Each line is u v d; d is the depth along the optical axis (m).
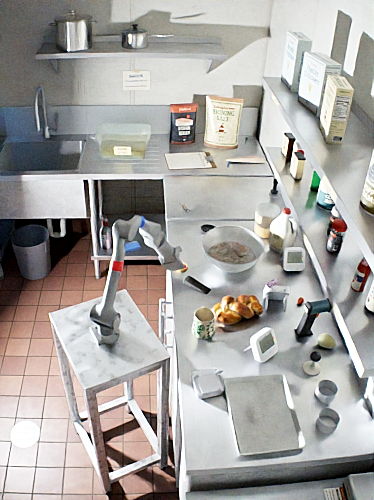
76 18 2.775
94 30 3.060
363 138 1.687
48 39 3.053
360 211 1.286
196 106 3.319
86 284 3.552
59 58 2.868
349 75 1.918
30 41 3.053
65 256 3.794
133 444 2.551
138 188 3.841
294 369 1.889
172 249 2.185
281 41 2.882
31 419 2.619
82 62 3.186
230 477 1.586
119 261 1.837
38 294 3.434
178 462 2.075
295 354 1.952
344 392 1.806
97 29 3.058
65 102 3.350
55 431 2.573
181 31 3.121
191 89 3.383
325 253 1.732
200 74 3.320
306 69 1.823
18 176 2.981
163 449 2.305
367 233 1.204
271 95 2.033
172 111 3.294
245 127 3.583
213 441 1.619
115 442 2.552
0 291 3.430
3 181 2.995
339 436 1.649
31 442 2.502
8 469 2.358
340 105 1.536
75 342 1.916
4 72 3.161
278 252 2.473
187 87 3.371
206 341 1.985
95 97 3.352
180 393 1.773
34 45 3.074
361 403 1.766
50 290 3.476
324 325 2.091
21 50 3.083
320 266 1.671
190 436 1.630
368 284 1.607
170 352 2.558
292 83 2.004
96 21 2.896
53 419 2.634
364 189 1.276
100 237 3.501
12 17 2.938
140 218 1.883
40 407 2.689
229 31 3.147
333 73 1.714
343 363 1.922
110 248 3.548
